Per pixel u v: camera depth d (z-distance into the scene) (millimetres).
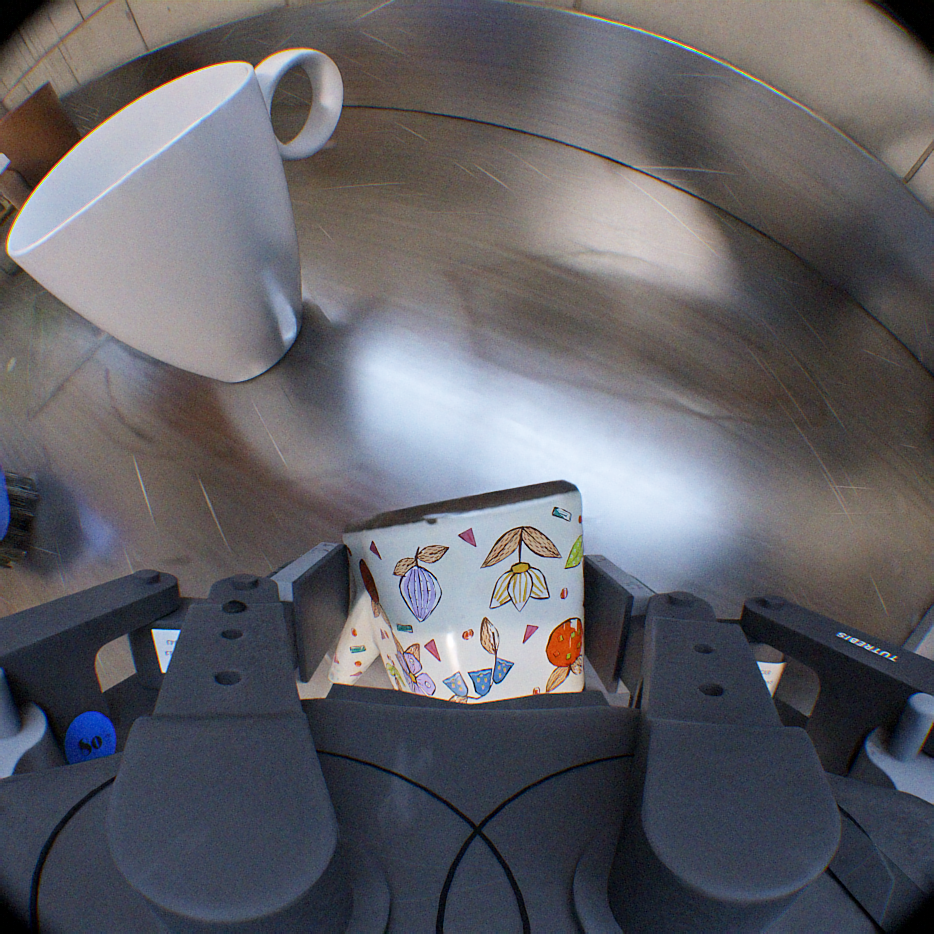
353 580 127
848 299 168
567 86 153
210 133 55
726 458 138
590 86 147
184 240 69
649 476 137
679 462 138
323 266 162
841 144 95
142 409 145
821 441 141
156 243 64
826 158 109
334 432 141
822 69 72
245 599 58
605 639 80
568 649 85
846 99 77
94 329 159
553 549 84
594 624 88
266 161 77
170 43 145
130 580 55
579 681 87
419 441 140
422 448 139
